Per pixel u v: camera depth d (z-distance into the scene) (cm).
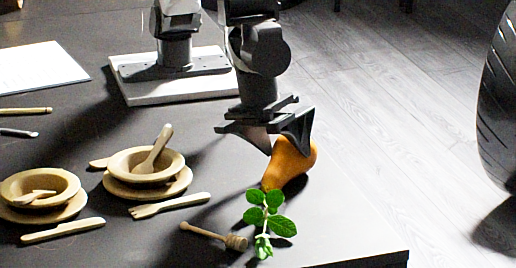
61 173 177.3
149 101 208.4
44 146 193.9
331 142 368.5
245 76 172.6
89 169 186.3
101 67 224.8
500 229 319.1
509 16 300.2
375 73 419.0
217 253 163.0
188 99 210.2
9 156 190.6
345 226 169.5
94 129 199.7
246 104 174.2
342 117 385.3
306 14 475.5
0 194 171.5
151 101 208.5
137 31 242.4
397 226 320.9
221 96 211.7
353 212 173.2
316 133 374.4
